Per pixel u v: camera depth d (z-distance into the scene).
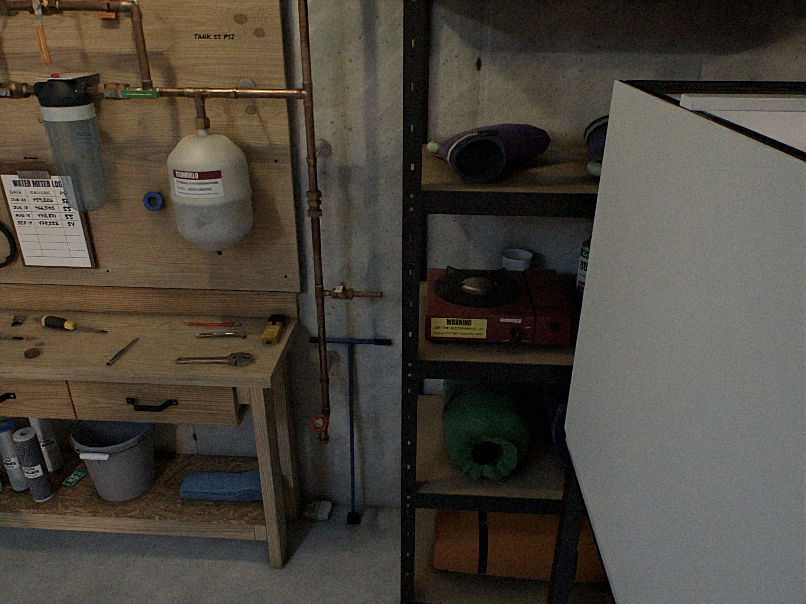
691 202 0.751
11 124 1.710
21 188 1.765
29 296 1.964
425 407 1.966
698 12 1.520
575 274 1.835
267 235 1.803
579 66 1.590
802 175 0.531
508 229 1.789
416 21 1.138
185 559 2.053
